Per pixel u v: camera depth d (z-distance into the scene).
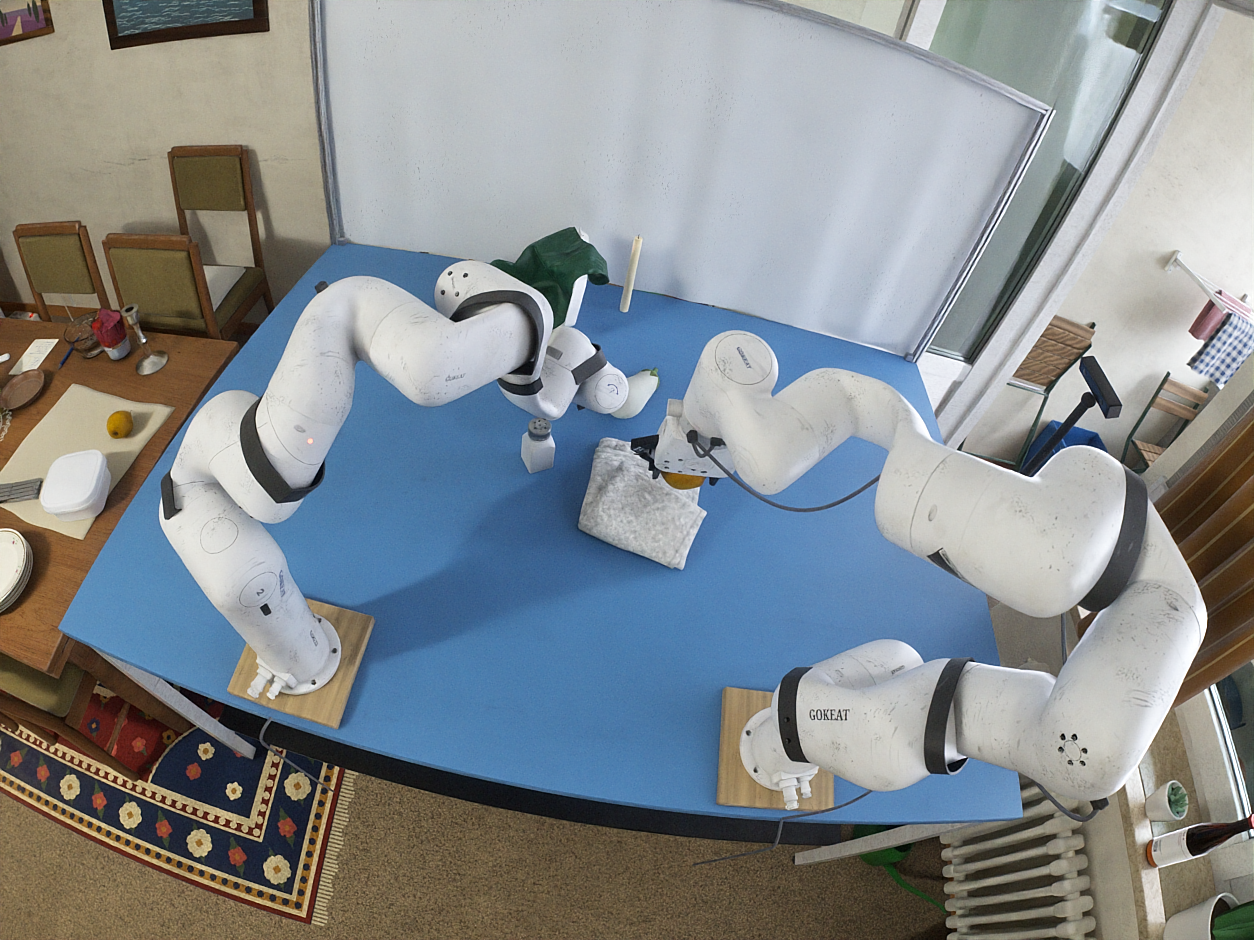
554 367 0.863
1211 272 1.669
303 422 0.513
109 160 1.749
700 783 0.756
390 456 1.038
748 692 0.836
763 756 0.739
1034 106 0.930
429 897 1.251
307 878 1.210
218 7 1.354
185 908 1.071
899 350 1.496
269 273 2.195
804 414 0.513
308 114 1.686
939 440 1.302
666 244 1.384
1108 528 0.301
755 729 0.790
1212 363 1.628
